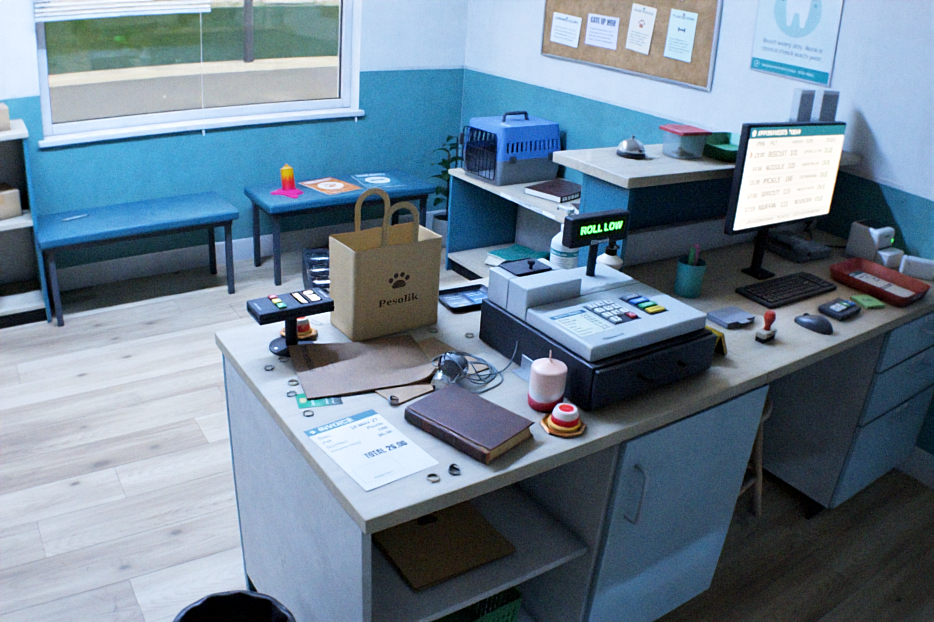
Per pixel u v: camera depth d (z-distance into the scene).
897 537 2.311
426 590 1.482
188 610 1.511
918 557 2.218
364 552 1.227
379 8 4.106
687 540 1.796
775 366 1.731
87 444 2.563
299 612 1.618
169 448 2.588
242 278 4.000
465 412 1.431
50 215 3.453
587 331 1.530
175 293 3.780
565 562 1.704
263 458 1.591
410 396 1.523
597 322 1.572
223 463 2.537
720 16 2.980
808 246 2.477
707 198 2.421
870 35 2.458
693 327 1.629
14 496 2.265
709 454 1.687
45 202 3.526
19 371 2.976
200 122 3.832
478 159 3.986
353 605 1.311
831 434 2.279
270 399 1.487
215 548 2.156
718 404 1.634
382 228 1.654
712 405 1.629
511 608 1.657
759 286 2.145
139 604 1.923
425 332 1.795
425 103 4.505
